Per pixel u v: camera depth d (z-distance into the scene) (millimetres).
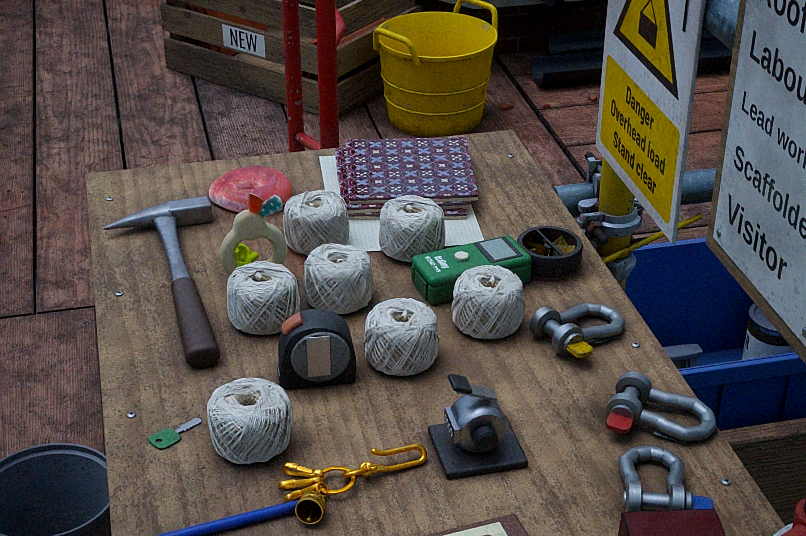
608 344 1347
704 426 1214
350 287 1370
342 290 1371
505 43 4116
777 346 2537
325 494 1147
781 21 1125
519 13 4080
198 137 3538
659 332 2628
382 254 1494
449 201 1556
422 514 1135
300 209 1474
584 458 1197
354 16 3553
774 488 2255
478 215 1569
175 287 1397
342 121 3622
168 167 1670
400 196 1497
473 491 1159
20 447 2458
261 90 3739
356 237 1522
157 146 3493
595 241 1853
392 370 1294
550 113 3668
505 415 1238
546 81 3775
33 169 3413
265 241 1517
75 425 2512
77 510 2215
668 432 1212
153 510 1138
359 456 1199
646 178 1503
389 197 1548
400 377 1299
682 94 1381
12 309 2843
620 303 1410
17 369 2662
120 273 1459
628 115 1533
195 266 1471
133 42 4089
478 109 3556
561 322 1356
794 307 1163
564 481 1171
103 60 3971
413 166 1612
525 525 1123
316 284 1375
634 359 1325
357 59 3626
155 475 1176
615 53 1550
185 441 1216
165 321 1380
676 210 1433
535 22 4104
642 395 1251
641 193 1523
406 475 1177
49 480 2190
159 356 1328
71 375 2646
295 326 1256
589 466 1188
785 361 2217
